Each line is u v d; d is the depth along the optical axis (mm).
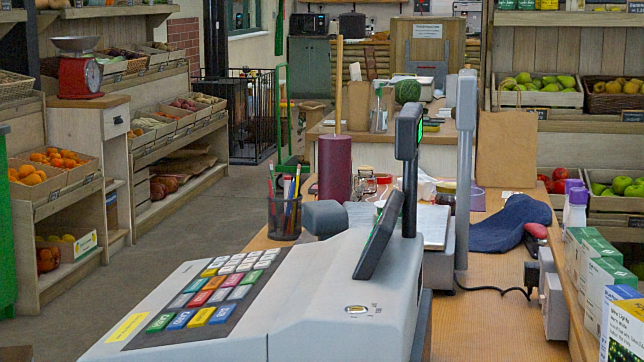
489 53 4216
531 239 1934
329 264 1148
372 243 1067
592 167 3969
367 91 3895
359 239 1259
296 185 1949
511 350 1363
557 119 3962
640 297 954
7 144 4344
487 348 1371
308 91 12395
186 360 989
